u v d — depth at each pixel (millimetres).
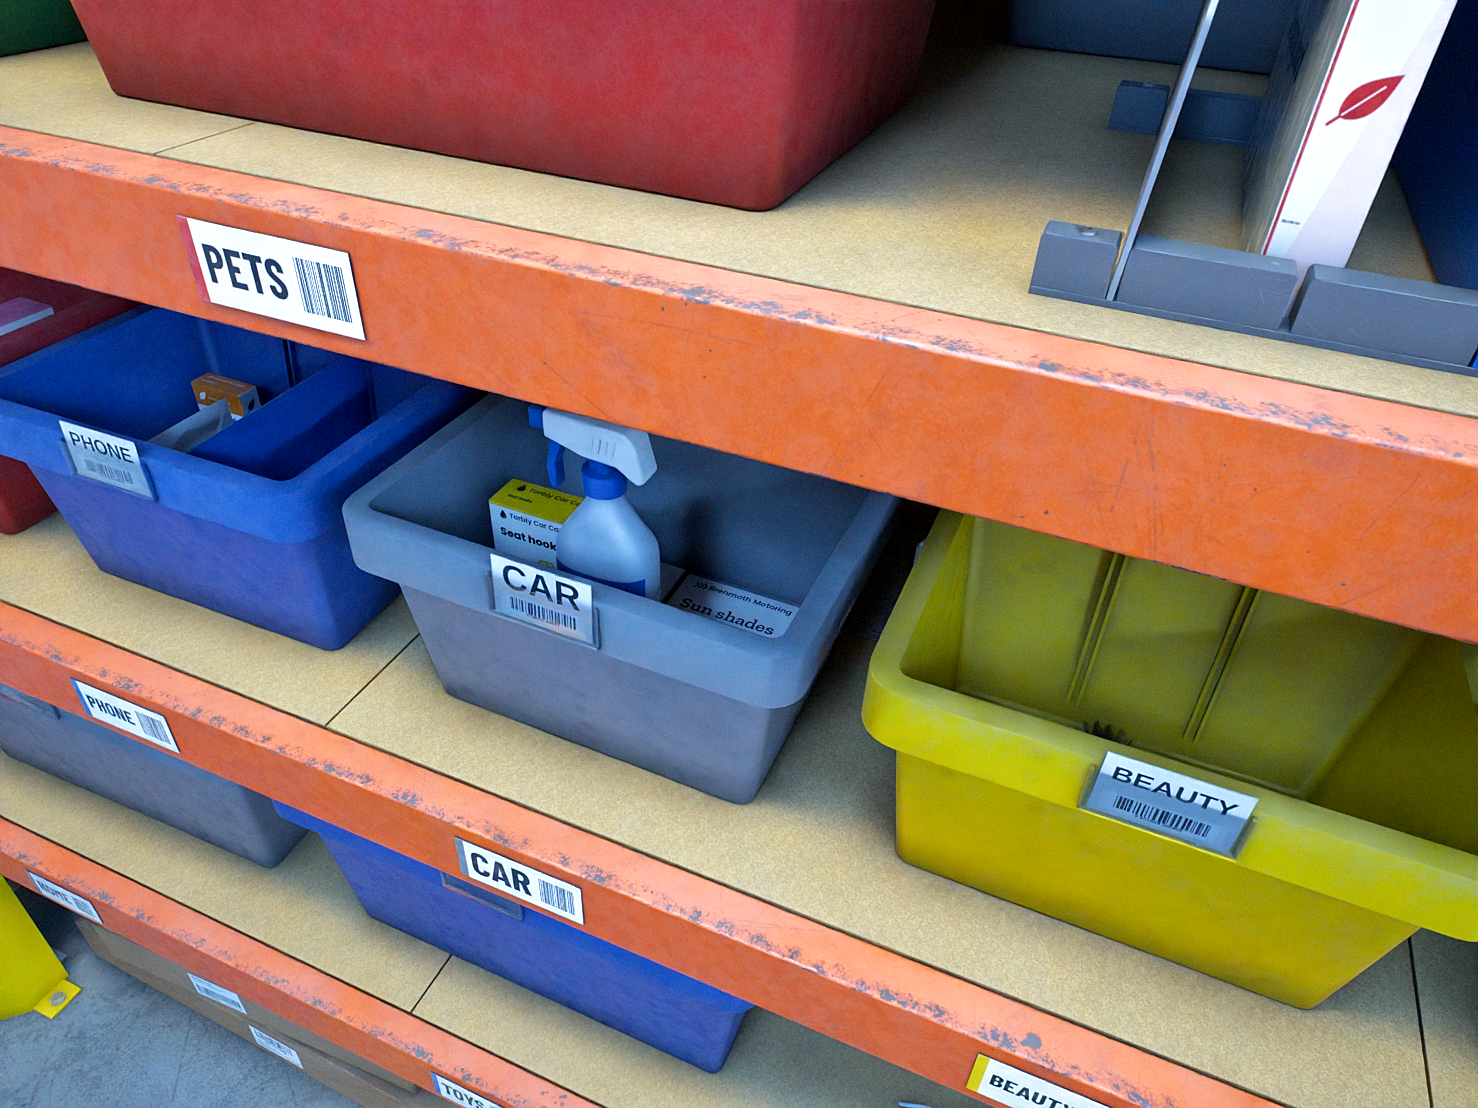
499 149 601
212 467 839
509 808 841
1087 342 441
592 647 740
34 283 1220
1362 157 421
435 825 840
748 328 461
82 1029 1722
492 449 945
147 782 1321
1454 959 762
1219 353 437
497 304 511
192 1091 1648
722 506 977
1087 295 472
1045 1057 691
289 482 825
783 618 964
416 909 1213
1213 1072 687
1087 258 463
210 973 1294
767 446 494
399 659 978
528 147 592
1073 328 452
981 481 457
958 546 822
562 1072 1159
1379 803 743
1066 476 439
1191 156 685
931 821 759
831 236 535
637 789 862
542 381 528
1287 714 850
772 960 749
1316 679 826
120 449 850
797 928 762
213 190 556
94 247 609
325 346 577
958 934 764
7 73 744
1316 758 858
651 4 509
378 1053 1208
